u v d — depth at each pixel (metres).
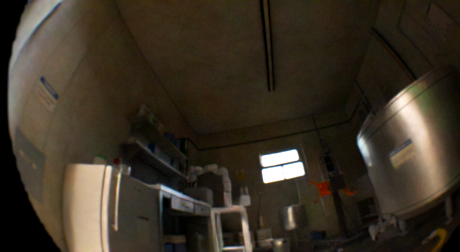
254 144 3.979
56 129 0.809
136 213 0.877
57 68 0.871
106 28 1.554
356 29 2.495
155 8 1.901
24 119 0.455
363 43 2.725
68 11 0.926
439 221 0.537
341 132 3.725
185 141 2.906
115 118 1.621
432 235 0.376
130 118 1.840
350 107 3.862
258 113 3.891
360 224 2.445
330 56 2.894
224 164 3.767
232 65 2.808
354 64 3.102
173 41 2.318
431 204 0.548
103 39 1.510
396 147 0.908
